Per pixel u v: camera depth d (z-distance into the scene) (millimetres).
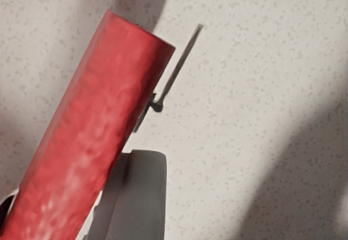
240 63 155
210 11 149
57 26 145
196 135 160
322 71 158
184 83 154
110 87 69
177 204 166
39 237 74
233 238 172
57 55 148
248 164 165
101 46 70
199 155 162
